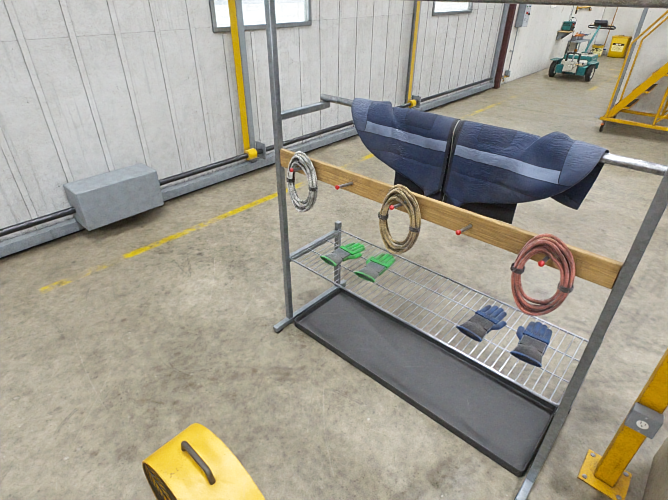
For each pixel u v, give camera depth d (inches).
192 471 44.33
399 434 71.51
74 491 63.11
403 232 130.16
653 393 54.07
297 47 167.92
